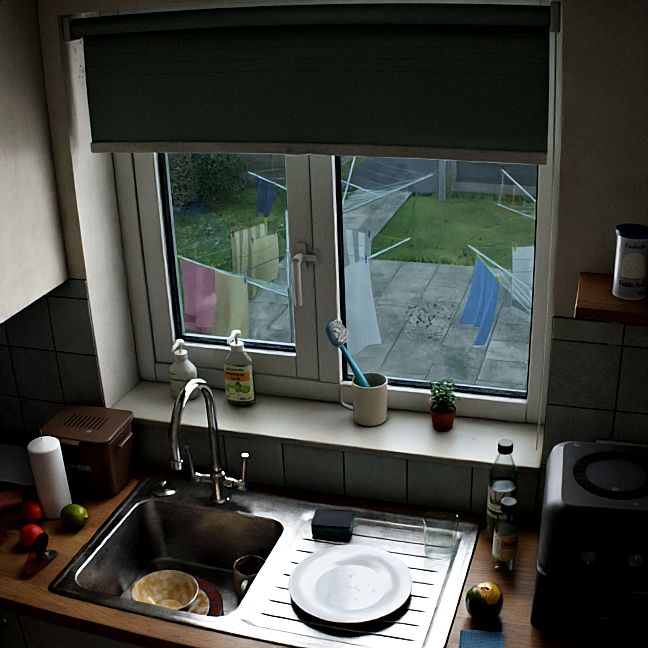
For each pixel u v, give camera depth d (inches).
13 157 74.97
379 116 71.96
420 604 70.73
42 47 76.65
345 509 83.29
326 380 89.58
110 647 71.68
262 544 83.76
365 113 72.23
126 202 88.63
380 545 78.34
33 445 81.08
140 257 90.71
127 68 77.18
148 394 93.74
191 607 80.39
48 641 74.28
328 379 89.46
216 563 86.39
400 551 77.38
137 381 96.80
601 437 74.55
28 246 78.67
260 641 67.36
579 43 62.67
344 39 70.36
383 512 82.43
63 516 81.08
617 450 67.64
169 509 85.92
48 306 87.79
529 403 83.58
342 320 87.41
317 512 81.18
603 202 66.95
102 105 79.39
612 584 61.87
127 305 93.24
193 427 87.41
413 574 74.34
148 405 91.48
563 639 65.33
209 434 82.73
